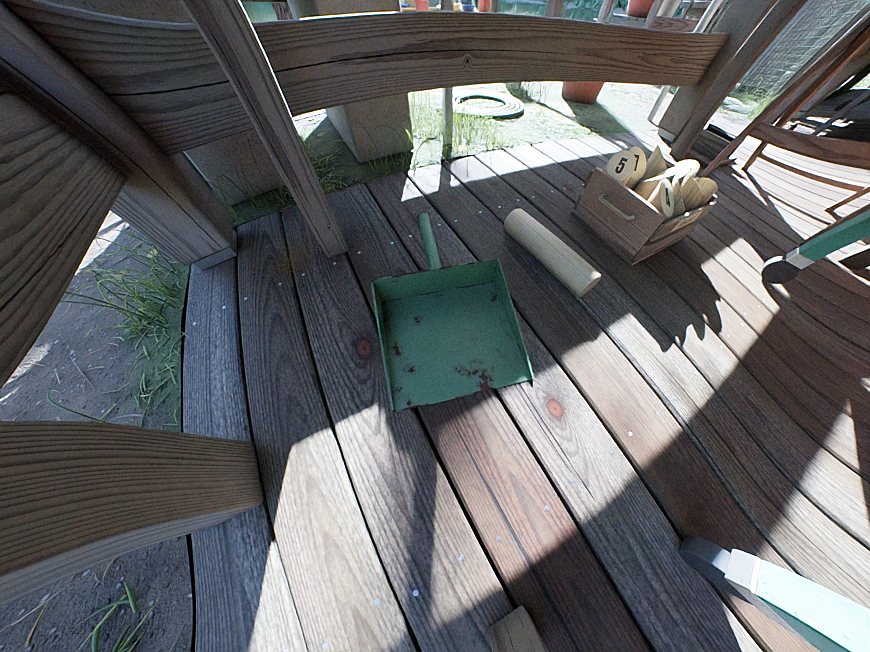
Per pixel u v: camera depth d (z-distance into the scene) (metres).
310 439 0.312
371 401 0.340
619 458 0.307
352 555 0.251
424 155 0.684
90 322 0.388
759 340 0.405
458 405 0.341
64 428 0.127
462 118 0.804
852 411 0.334
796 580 0.157
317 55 0.315
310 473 0.292
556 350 0.385
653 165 0.486
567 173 0.665
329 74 0.343
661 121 0.881
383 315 0.406
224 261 0.471
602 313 0.422
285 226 0.524
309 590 0.231
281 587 0.230
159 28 0.235
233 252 0.469
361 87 0.380
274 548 0.251
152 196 0.311
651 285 0.461
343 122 0.608
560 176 0.654
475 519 0.274
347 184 0.608
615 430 0.325
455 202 0.570
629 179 0.463
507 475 0.298
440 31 0.357
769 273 0.475
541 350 0.384
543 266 0.476
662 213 0.385
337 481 0.290
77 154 0.230
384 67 0.370
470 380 0.357
